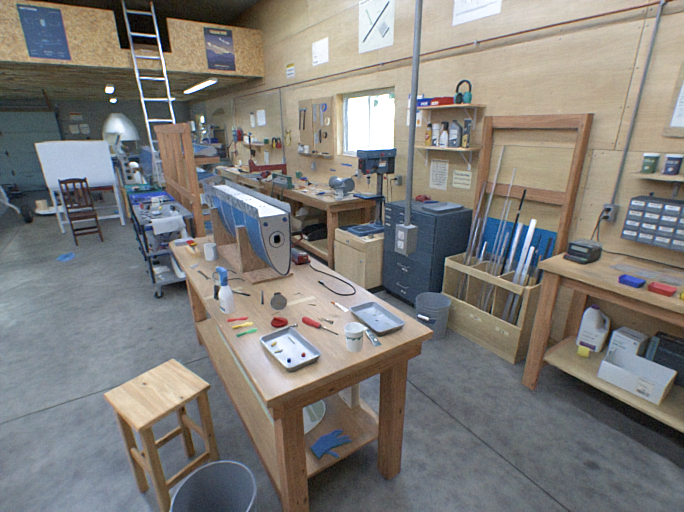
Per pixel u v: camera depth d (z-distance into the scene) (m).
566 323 2.576
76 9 4.749
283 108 5.971
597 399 2.300
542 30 2.414
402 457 1.910
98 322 3.266
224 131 9.045
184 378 1.621
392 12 3.516
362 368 1.375
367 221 4.359
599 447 1.954
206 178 3.979
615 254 2.261
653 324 2.213
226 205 2.237
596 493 1.707
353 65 4.196
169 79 6.604
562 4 2.283
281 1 5.321
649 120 2.036
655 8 1.917
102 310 3.483
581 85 2.286
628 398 1.960
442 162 3.366
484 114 2.905
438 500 1.686
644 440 1.993
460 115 3.098
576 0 2.214
